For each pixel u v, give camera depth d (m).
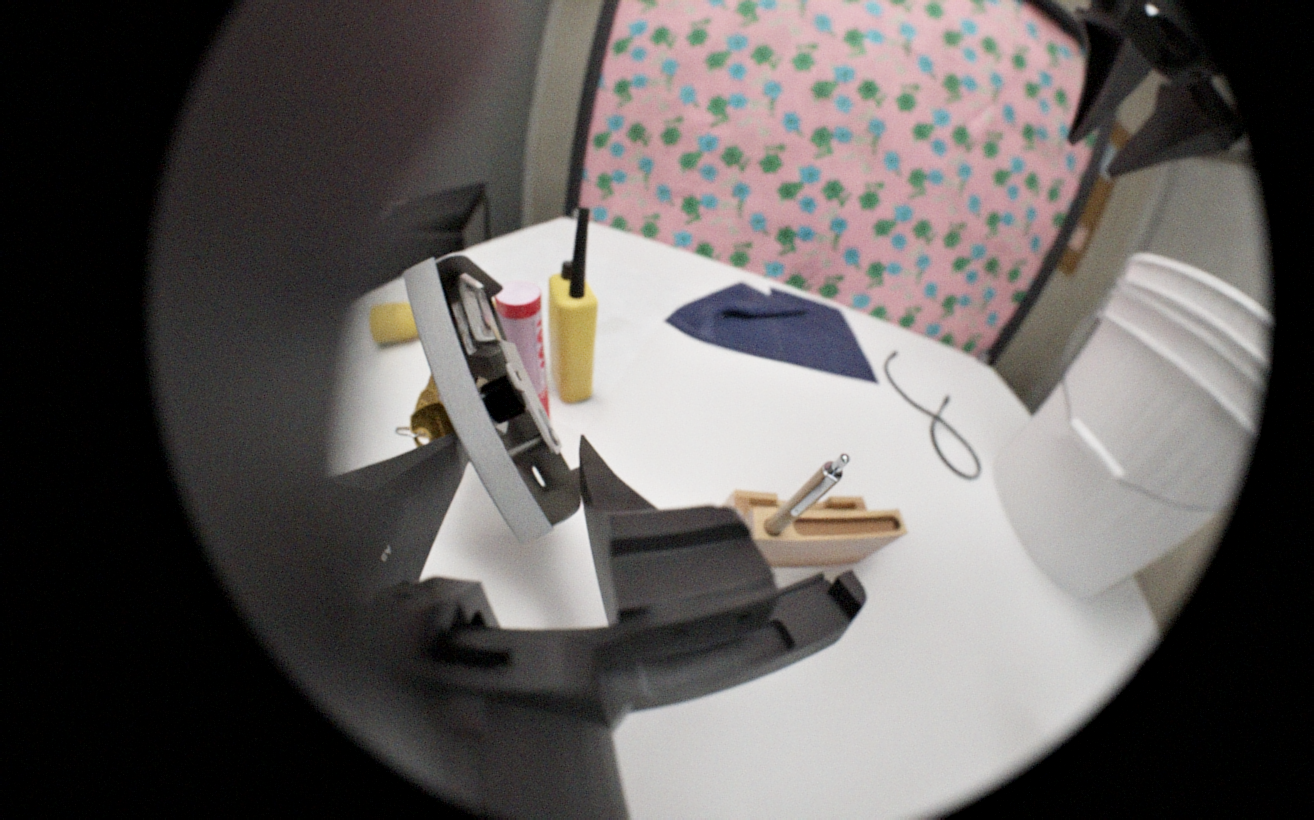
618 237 0.687
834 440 0.310
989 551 0.190
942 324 0.653
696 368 0.362
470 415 0.077
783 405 0.343
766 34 0.474
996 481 0.279
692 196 0.659
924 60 0.422
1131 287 0.161
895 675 0.102
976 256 0.563
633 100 0.585
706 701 0.090
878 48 0.437
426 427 0.092
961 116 0.450
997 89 0.397
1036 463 0.226
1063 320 1.046
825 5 0.420
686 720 0.079
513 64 0.938
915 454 0.311
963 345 0.661
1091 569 0.111
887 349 0.554
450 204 0.531
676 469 0.237
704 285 0.578
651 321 0.423
